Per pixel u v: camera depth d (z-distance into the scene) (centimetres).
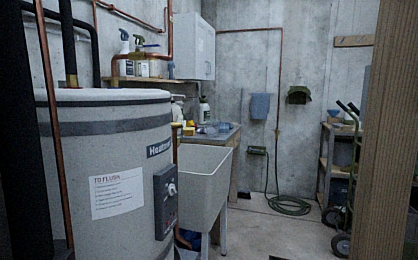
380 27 62.5
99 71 118.0
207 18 271.3
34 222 28.8
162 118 76.2
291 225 214.7
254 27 256.7
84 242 64.2
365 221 64.6
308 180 264.2
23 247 28.6
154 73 158.5
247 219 224.3
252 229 208.4
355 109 158.0
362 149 69.6
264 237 197.2
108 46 130.7
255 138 275.8
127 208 68.1
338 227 212.3
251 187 286.8
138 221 71.3
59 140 31.2
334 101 243.5
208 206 116.9
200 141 175.7
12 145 26.7
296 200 260.0
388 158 60.1
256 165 280.5
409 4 54.1
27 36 89.5
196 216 119.4
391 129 58.9
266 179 264.2
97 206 63.6
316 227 211.9
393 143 59.2
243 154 283.4
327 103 245.8
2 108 25.9
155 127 73.2
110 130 62.1
